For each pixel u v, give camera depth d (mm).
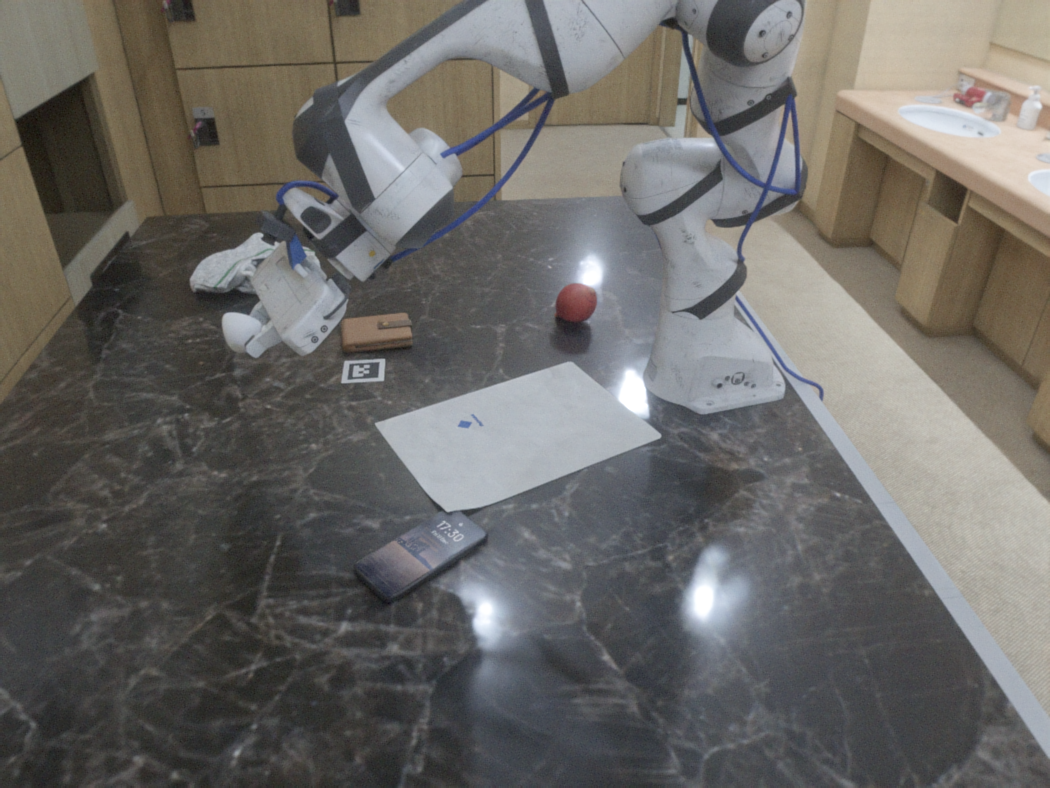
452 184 899
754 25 734
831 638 845
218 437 1147
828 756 729
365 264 893
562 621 867
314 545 964
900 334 3127
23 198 1570
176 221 1863
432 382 1271
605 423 1175
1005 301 2875
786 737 747
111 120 2068
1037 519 2222
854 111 3474
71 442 1136
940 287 2969
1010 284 2842
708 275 1113
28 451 1117
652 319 1449
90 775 709
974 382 2832
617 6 711
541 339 1387
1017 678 801
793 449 1124
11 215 1522
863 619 866
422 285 1566
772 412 1201
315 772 717
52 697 778
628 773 718
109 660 818
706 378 1194
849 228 3785
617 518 1005
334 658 824
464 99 2315
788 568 932
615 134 5495
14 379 1507
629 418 1185
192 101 2233
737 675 807
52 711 765
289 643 840
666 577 921
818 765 722
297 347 838
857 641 841
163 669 810
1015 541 2149
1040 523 2208
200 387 1259
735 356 1188
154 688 790
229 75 2206
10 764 715
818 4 3692
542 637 849
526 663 820
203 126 2272
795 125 946
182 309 1484
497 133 2378
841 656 825
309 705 777
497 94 2314
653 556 949
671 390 1217
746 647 836
